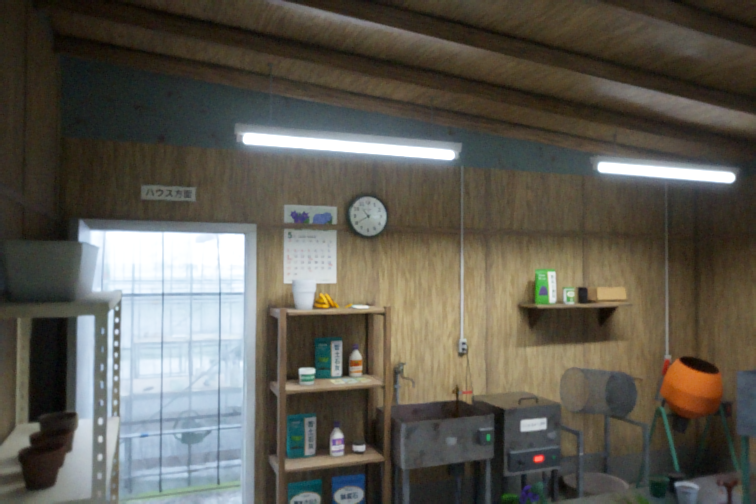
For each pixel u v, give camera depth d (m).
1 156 2.102
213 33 2.892
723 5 2.364
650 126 3.895
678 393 4.592
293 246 3.967
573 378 4.606
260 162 3.902
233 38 2.926
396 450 3.745
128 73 3.622
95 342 1.655
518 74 3.277
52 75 3.170
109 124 3.577
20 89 2.395
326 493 4.003
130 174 3.614
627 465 4.961
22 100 2.435
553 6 2.475
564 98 3.618
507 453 3.949
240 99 3.864
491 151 4.545
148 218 3.646
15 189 2.330
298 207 3.985
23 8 2.430
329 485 4.012
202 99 3.777
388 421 3.802
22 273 1.734
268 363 3.872
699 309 5.247
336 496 3.850
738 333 4.898
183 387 4.868
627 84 3.047
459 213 4.433
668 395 4.669
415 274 4.292
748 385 2.499
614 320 4.944
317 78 3.589
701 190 5.244
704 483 2.782
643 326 5.056
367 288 4.155
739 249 4.899
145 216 3.640
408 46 3.004
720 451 5.038
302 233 3.991
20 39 2.382
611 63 3.012
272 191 3.927
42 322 2.970
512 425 3.967
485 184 4.520
